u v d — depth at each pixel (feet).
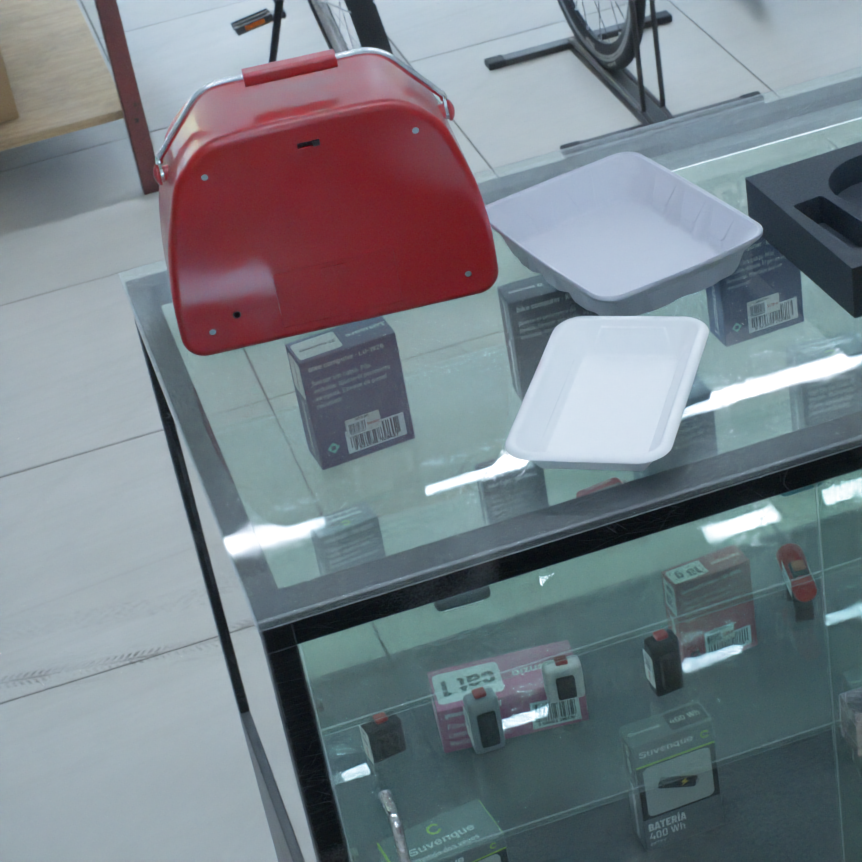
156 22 17.233
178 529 11.322
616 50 14.709
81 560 11.224
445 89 15.353
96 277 13.791
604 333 6.300
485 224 6.582
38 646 10.671
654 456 5.696
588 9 16.144
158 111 15.786
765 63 14.918
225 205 6.390
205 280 6.502
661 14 15.712
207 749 9.833
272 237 6.471
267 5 17.168
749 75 14.792
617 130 14.405
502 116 14.848
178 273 6.474
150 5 17.556
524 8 16.341
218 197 6.373
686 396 5.912
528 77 15.308
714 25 15.566
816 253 6.405
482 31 16.103
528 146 14.409
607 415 6.042
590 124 14.540
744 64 14.956
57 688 10.370
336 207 6.460
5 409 12.600
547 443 5.960
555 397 6.094
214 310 6.559
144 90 16.142
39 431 12.341
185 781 9.676
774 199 6.607
